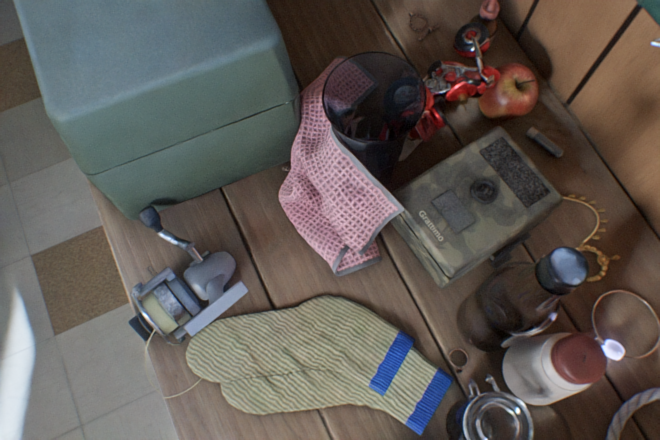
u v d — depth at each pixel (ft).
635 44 1.648
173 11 1.445
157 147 1.564
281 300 1.812
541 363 1.473
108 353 4.400
